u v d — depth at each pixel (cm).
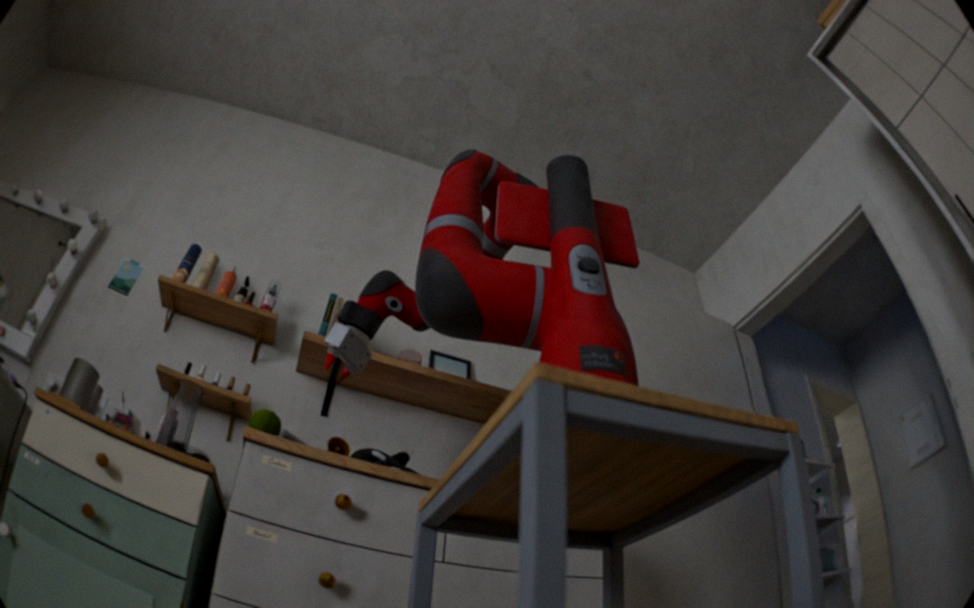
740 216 250.8
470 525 67.4
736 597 144.3
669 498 60.6
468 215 89.8
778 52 175.4
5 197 126.3
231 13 175.6
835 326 315.2
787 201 222.1
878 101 112.5
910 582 195.2
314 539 88.1
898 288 277.9
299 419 146.5
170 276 152.9
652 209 253.9
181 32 179.1
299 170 206.8
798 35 166.1
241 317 146.4
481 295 76.6
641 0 169.7
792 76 182.8
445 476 58.4
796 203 215.4
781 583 157.4
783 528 175.0
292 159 209.0
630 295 215.0
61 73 178.3
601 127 220.0
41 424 71.9
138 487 77.5
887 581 208.6
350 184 214.0
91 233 140.9
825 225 193.7
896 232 151.4
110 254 145.4
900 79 102.1
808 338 312.7
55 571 57.0
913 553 204.6
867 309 298.0
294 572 82.3
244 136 205.6
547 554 30.9
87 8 155.0
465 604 91.6
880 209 161.5
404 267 198.9
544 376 39.7
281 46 191.5
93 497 71.0
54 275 121.0
